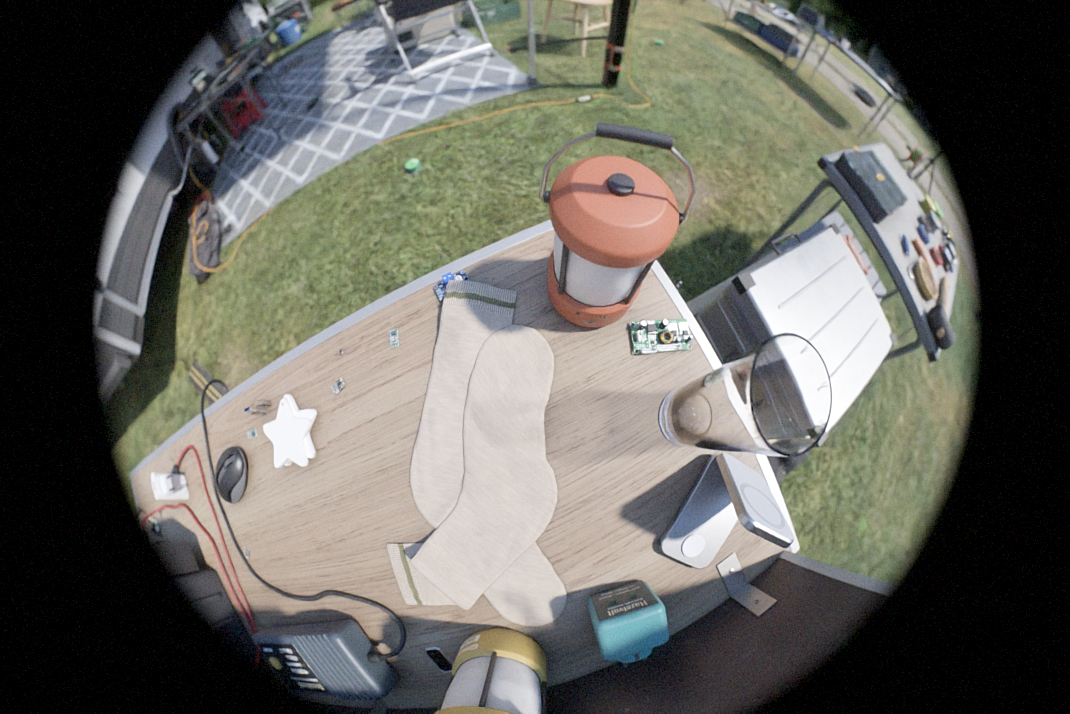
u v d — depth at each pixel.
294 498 0.257
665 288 0.326
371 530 0.252
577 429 0.285
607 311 0.269
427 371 0.303
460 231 1.215
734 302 0.457
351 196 1.319
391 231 1.223
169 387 0.993
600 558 0.245
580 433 0.283
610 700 0.144
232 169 1.547
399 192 1.307
